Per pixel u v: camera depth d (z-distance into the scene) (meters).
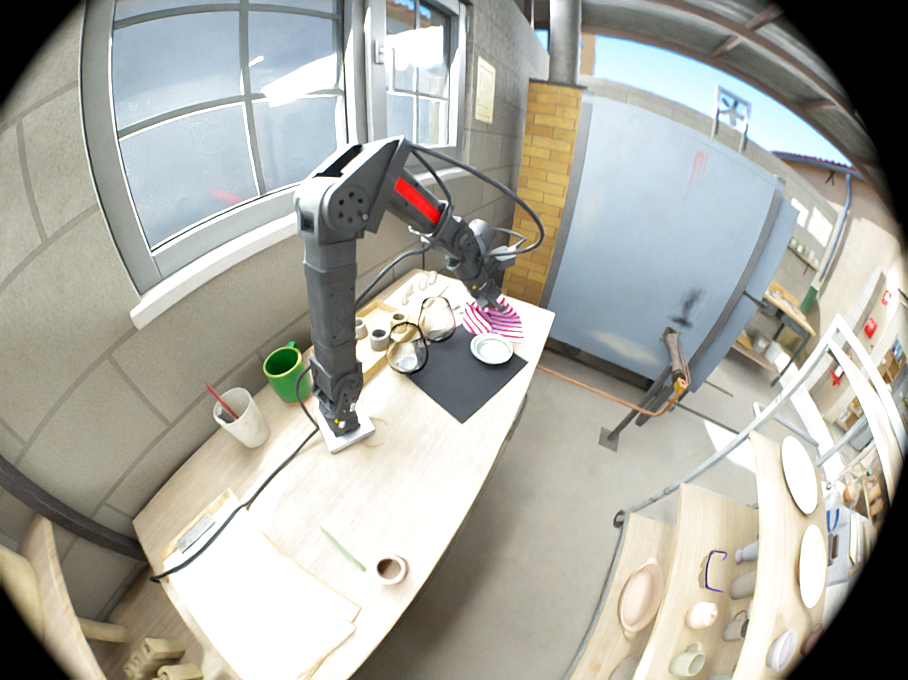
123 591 0.190
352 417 0.448
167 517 0.299
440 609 0.808
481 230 0.502
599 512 1.078
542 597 0.810
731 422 1.317
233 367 0.479
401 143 0.238
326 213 0.233
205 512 0.317
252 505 0.360
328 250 0.273
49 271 0.109
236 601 0.223
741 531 0.417
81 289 0.168
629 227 0.901
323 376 0.396
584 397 1.631
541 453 1.364
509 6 0.629
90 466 0.198
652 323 1.066
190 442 0.414
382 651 0.649
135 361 0.282
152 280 0.297
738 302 0.740
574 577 0.855
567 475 1.255
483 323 0.708
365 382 0.569
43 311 0.111
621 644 0.457
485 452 0.456
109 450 0.240
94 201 0.144
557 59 0.853
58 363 0.146
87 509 0.173
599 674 0.379
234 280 0.421
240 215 0.404
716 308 0.806
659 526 0.815
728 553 0.384
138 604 0.189
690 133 0.503
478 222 0.507
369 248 0.726
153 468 0.332
